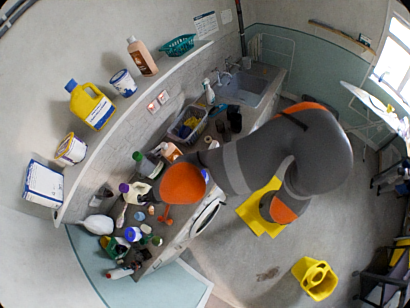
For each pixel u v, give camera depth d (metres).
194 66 1.026
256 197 0.935
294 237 1.263
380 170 0.992
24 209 0.328
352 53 0.709
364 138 1.334
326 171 0.183
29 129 0.312
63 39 0.262
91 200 0.791
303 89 1.754
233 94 1.512
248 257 1.312
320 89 1.512
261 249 1.317
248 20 1.165
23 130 0.280
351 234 0.969
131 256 0.785
